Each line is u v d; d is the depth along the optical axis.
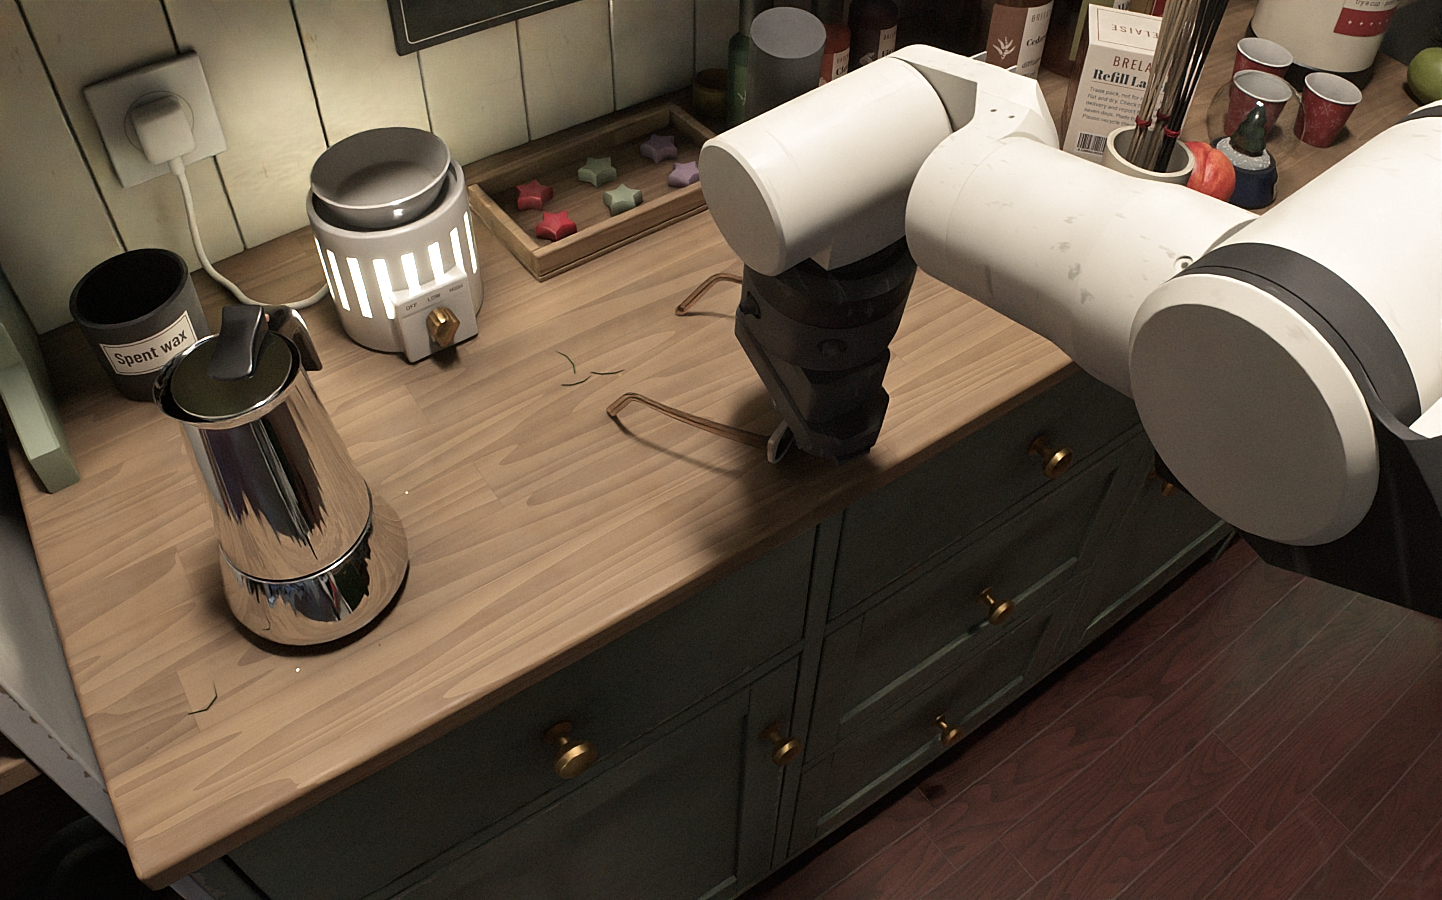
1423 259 0.240
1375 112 1.067
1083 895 1.360
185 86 0.725
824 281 0.512
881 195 0.465
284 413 0.512
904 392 0.763
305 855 0.632
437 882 0.763
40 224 0.728
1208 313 0.248
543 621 0.630
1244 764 1.486
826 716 1.024
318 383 0.753
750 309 0.556
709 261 0.852
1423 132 0.272
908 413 0.750
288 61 0.772
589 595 0.644
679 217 0.882
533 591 0.644
